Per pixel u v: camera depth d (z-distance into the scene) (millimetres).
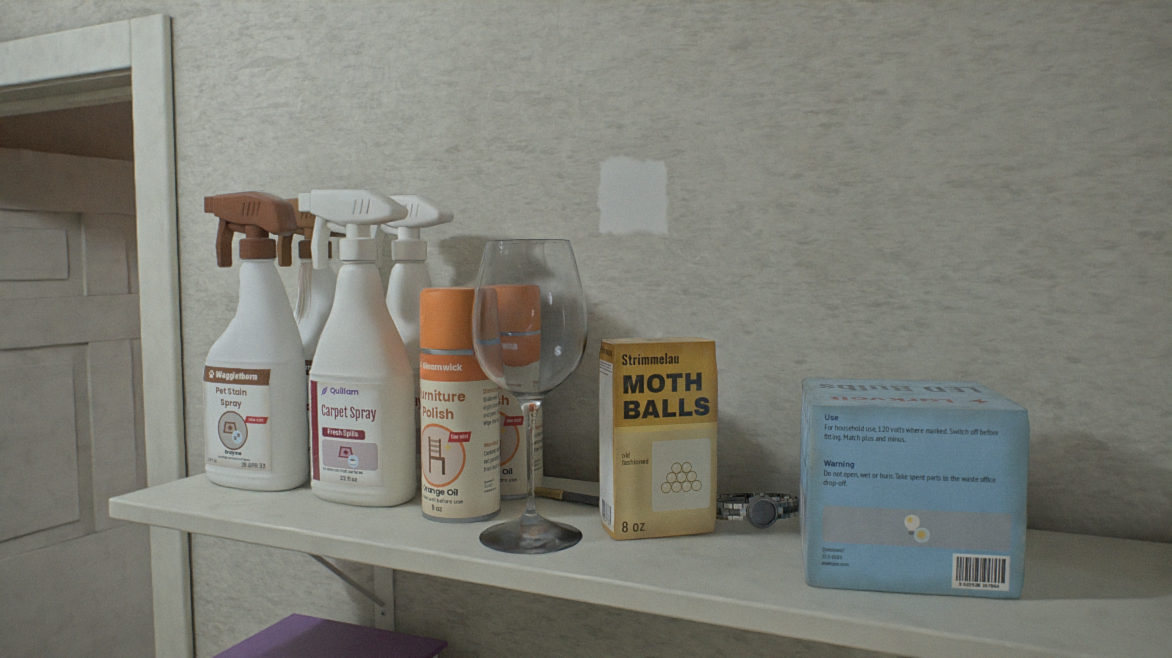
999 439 541
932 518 551
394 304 829
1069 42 662
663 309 812
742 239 777
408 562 654
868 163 729
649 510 672
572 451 861
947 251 708
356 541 674
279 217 799
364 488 757
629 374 660
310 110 967
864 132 728
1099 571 596
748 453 788
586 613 867
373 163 936
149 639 2057
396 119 920
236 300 1031
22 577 1787
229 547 1064
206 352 1057
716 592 564
